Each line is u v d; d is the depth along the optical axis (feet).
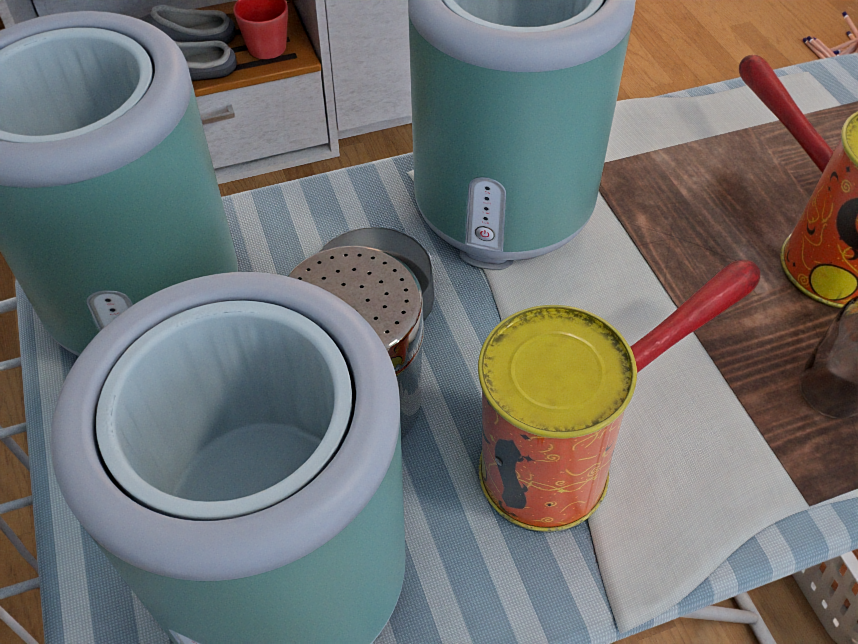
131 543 0.851
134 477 0.897
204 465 1.203
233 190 6.109
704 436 1.536
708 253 1.799
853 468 1.494
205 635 1.027
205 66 5.385
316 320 1.026
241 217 1.864
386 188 1.920
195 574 0.853
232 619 0.965
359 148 6.384
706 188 1.918
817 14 7.489
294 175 6.205
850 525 1.435
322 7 5.324
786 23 7.401
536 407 1.194
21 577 4.386
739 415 1.563
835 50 7.055
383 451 0.921
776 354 1.642
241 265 1.780
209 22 5.816
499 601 1.356
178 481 1.184
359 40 5.603
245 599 0.918
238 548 0.846
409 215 1.869
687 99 2.110
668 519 1.438
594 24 1.366
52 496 1.462
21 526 4.556
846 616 3.960
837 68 2.199
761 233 1.835
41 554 1.405
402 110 6.184
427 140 1.596
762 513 1.445
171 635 1.126
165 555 0.845
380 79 5.905
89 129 1.231
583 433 1.155
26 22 1.380
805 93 2.130
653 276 1.765
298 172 6.224
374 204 1.889
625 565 1.389
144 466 1.058
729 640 4.209
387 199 1.899
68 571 1.381
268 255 1.797
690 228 1.843
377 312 1.309
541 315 1.289
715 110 2.087
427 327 1.685
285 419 1.226
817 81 2.160
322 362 1.016
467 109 1.457
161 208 1.342
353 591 1.050
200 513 0.872
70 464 0.897
